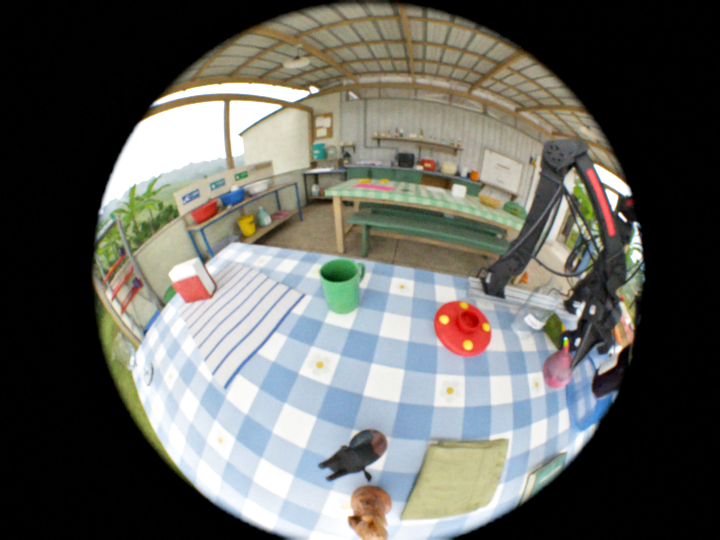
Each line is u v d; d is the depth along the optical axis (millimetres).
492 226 1764
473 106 3123
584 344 84
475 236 1440
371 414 201
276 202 2604
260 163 1895
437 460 122
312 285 424
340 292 306
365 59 1003
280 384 226
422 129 2315
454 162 2656
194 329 269
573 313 261
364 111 2356
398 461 136
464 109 1789
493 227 1740
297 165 3455
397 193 1299
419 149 2651
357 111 2380
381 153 2949
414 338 311
